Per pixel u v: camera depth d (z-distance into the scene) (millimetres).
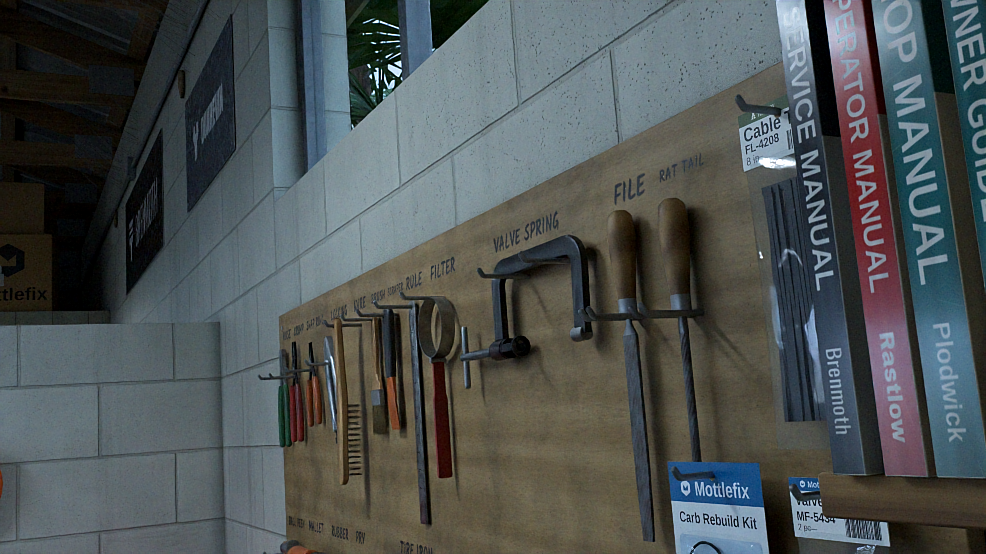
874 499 438
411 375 1427
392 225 1553
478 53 1271
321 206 1910
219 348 2824
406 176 1500
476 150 1274
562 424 1036
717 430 809
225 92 2754
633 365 888
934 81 401
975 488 392
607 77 994
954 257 391
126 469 2653
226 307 2747
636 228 916
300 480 1969
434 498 1347
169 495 2692
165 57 3870
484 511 1205
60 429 2595
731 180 795
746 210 779
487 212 1203
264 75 2352
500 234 1170
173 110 3680
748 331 776
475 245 1233
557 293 1047
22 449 2545
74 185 7044
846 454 441
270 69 2305
